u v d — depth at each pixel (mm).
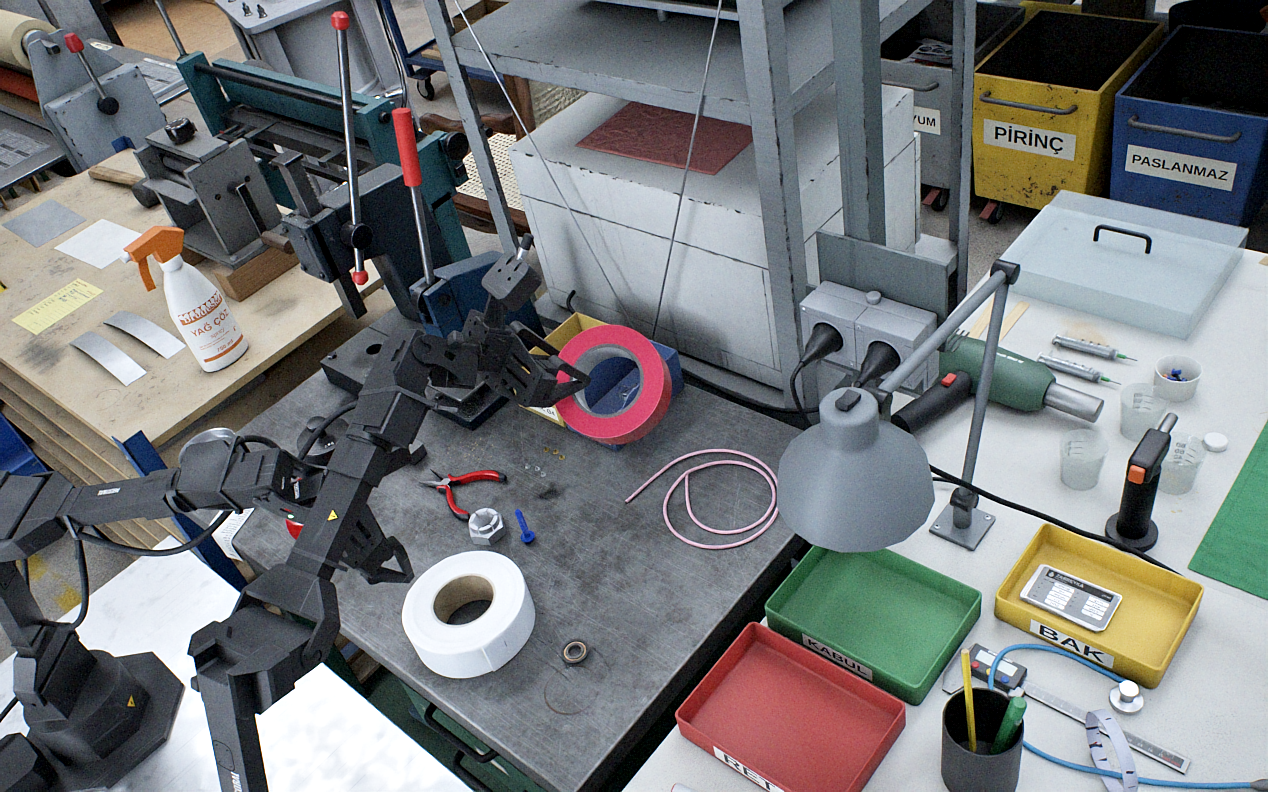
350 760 1285
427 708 1409
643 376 1134
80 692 1336
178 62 2484
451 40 1513
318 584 935
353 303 1653
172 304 1668
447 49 1529
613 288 1692
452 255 2361
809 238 1457
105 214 2291
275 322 1840
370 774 1265
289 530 1438
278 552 1486
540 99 2576
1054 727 1085
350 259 1595
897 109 1524
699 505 1403
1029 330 1612
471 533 1420
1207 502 1316
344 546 969
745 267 1446
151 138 1895
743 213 1382
